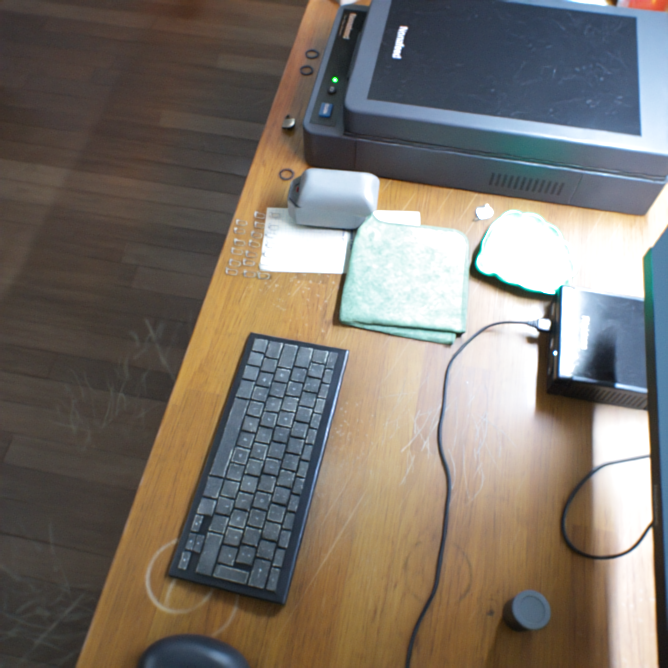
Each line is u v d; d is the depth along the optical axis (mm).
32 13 2261
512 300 821
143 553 673
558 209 892
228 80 2093
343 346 790
